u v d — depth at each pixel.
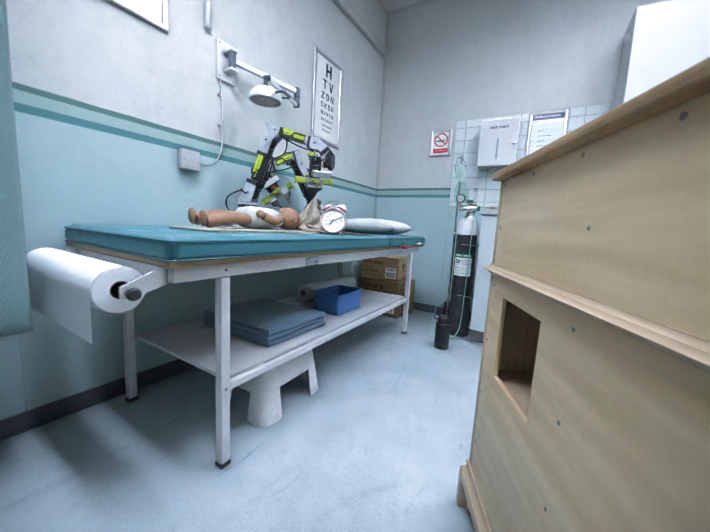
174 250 0.689
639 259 0.300
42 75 0.948
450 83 2.527
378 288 2.609
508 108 2.325
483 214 1.952
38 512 0.736
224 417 0.888
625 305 0.314
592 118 2.065
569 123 2.132
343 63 2.279
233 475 0.882
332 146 2.263
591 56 2.047
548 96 2.189
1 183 0.691
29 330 0.759
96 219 1.108
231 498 0.808
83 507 0.757
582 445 0.364
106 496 0.791
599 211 0.365
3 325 0.722
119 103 1.128
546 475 0.436
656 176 0.287
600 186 0.366
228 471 0.895
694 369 0.239
